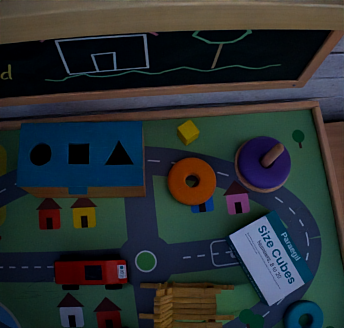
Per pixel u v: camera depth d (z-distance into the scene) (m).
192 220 0.693
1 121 0.702
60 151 0.582
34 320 0.562
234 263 0.676
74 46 0.494
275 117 0.806
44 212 0.643
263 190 0.726
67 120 0.700
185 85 0.663
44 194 0.620
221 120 0.780
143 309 0.613
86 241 0.640
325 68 0.705
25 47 0.471
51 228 0.635
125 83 0.623
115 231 0.658
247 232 0.658
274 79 0.696
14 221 0.624
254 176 0.711
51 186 0.561
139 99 0.714
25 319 0.559
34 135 0.583
